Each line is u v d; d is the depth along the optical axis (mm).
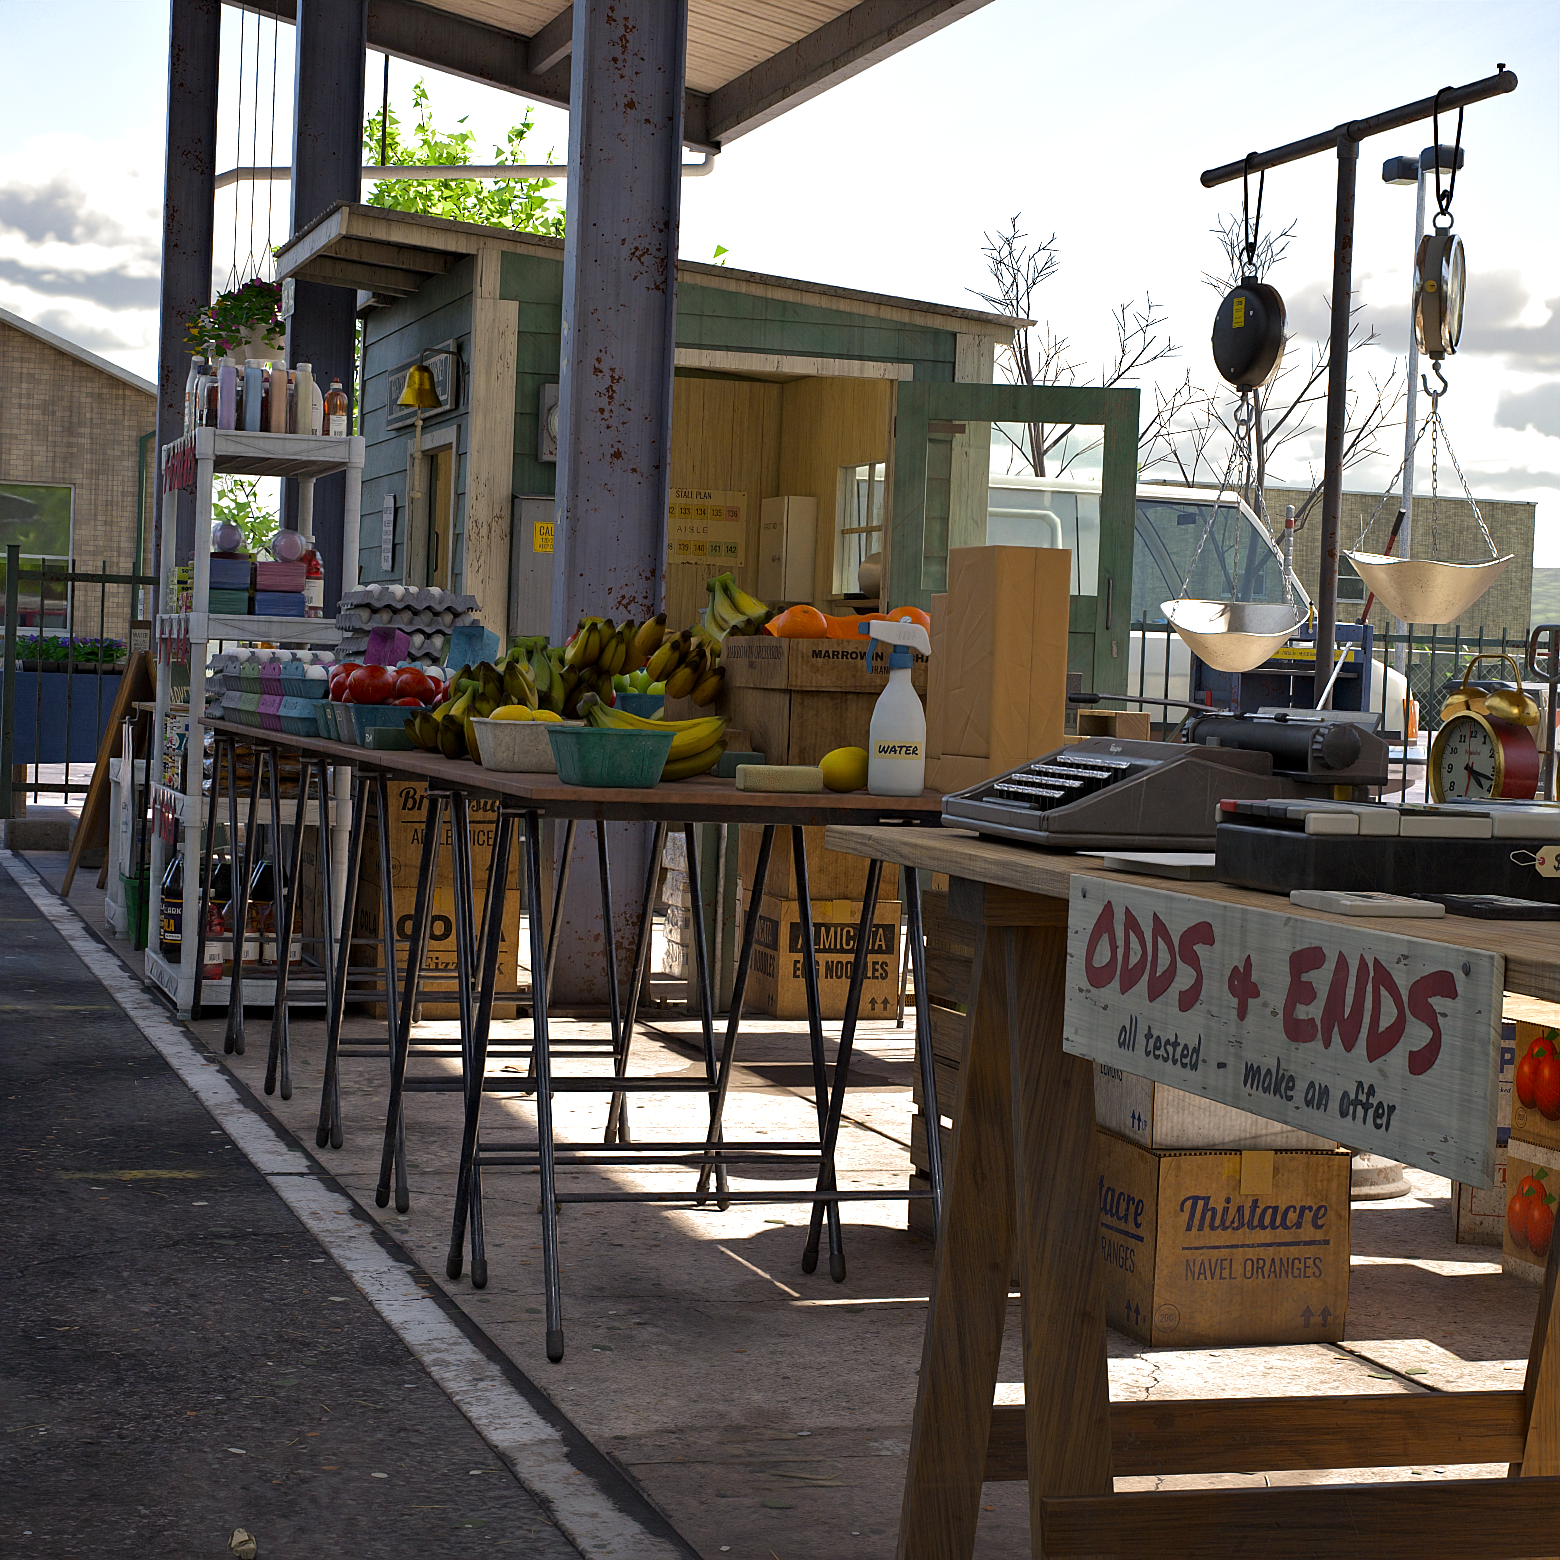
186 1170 5569
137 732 11875
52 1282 4542
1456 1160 1791
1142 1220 4434
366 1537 3290
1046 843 2562
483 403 11755
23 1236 4886
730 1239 5107
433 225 11668
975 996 2719
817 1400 3996
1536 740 13041
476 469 11758
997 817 2685
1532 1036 5019
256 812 6911
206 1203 5236
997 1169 2765
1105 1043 2277
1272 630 6362
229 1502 3404
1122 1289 4488
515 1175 5661
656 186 8343
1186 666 17309
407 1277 4684
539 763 4633
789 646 4792
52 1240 4863
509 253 11767
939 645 4613
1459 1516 2645
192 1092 6600
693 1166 5848
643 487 8367
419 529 12973
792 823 4505
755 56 17835
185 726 8141
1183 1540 2574
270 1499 3423
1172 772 2579
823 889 8438
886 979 8481
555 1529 3349
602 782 4182
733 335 12027
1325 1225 4472
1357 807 2160
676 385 14562
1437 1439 2978
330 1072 5810
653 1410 3907
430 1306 4481
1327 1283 4475
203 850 11572
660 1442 3746
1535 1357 2989
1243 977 2061
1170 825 2581
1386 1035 1874
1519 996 5058
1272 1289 4451
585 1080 5395
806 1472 3633
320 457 7868
